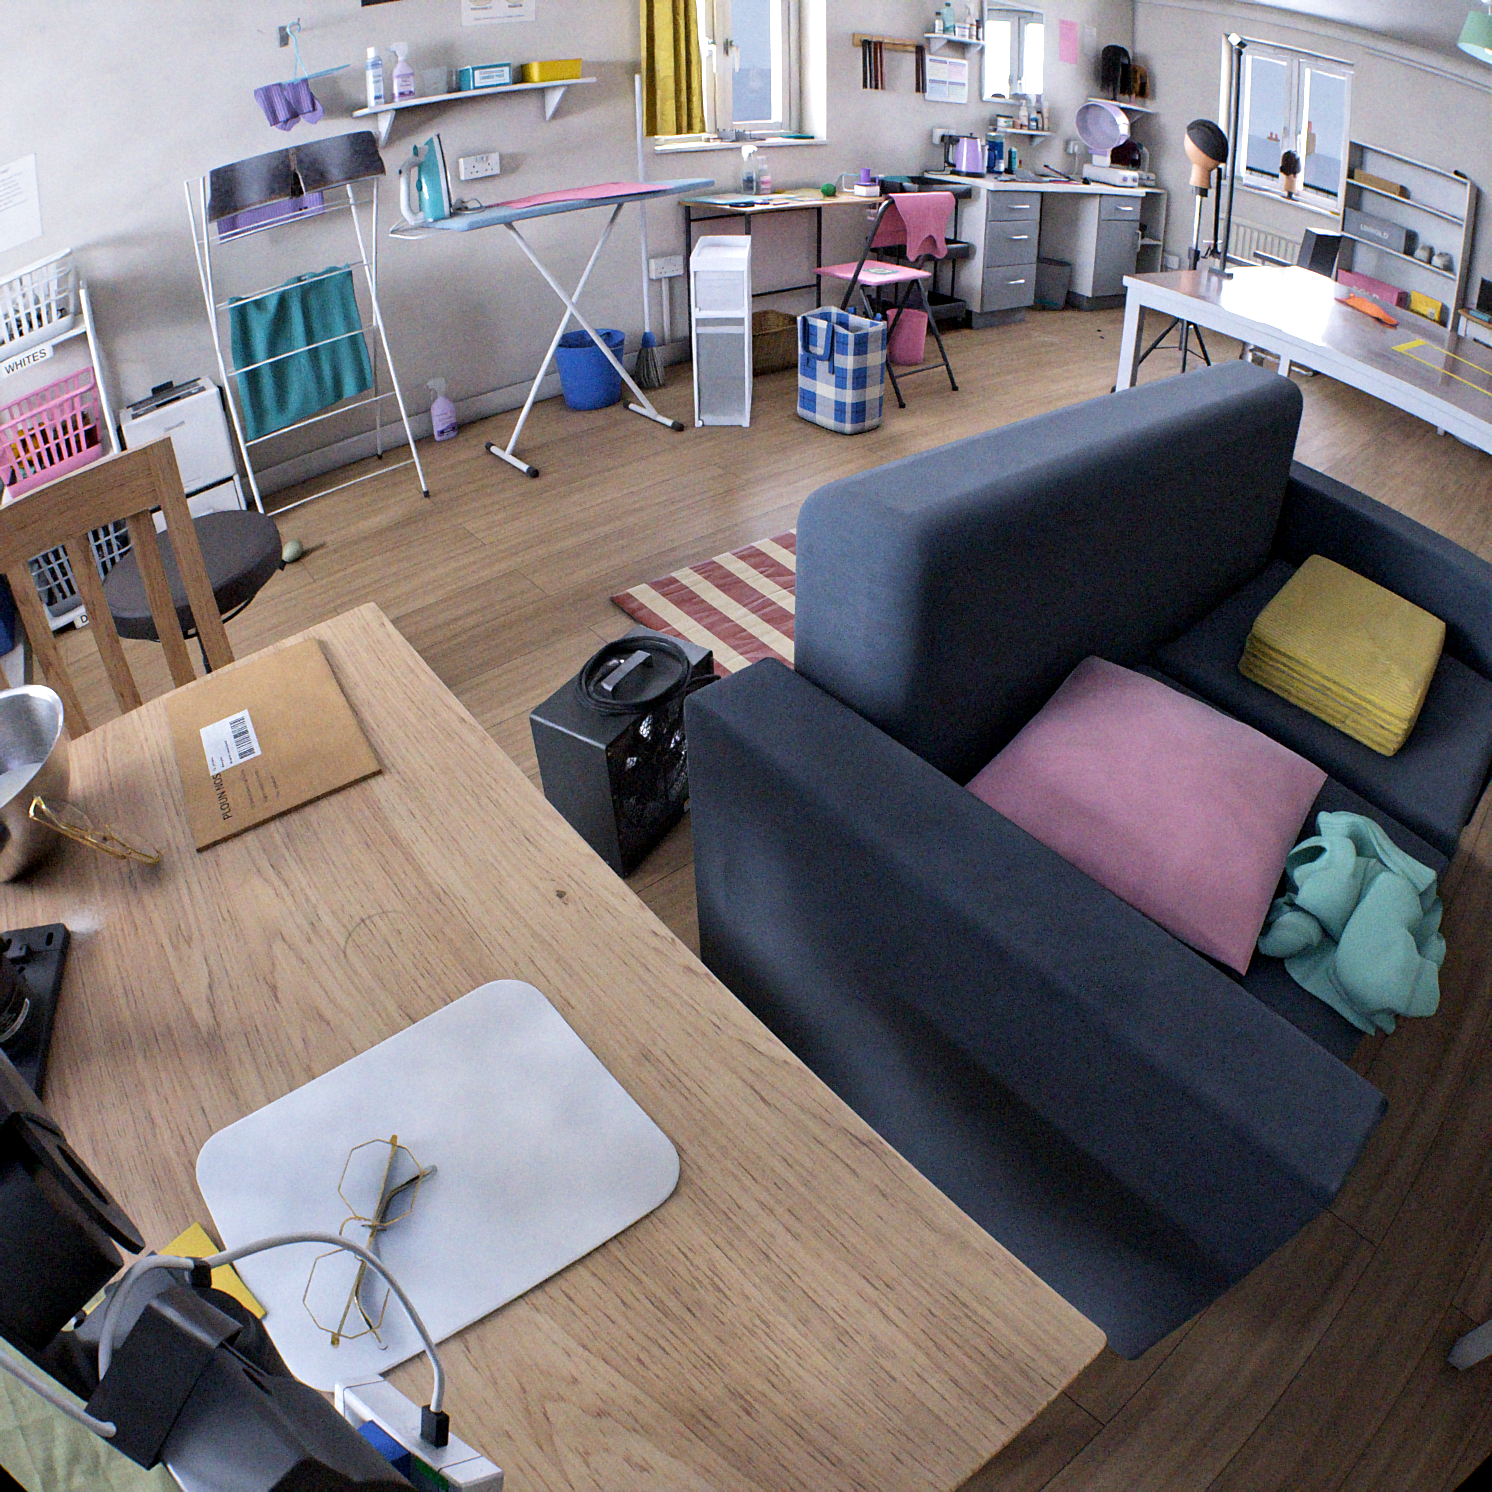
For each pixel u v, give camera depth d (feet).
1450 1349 2.584
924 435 10.544
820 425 10.725
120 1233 0.612
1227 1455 2.541
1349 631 4.241
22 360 6.108
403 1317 1.250
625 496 9.274
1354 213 12.522
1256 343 5.537
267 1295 1.242
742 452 10.110
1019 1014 2.557
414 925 1.946
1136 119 16.138
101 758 2.384
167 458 3.029
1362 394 13.840
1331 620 4.318
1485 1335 2.350
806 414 10.790
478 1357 1.213
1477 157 10.349
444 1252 1.357
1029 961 2.491
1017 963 2.506
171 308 8.004
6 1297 0.495
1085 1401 2.904
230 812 2.194
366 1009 1.765
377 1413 0.943
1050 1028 2.468
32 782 1.840
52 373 7.373
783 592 7.724
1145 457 3.720
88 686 6.975
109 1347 0.562
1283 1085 2.076
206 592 3.350
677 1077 1.667
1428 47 9.585
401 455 10.503
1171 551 4.273
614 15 9.255
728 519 8.819
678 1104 1.621
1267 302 6.049
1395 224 12.544
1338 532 5.097
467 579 8.061
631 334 12.124
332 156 6.897
